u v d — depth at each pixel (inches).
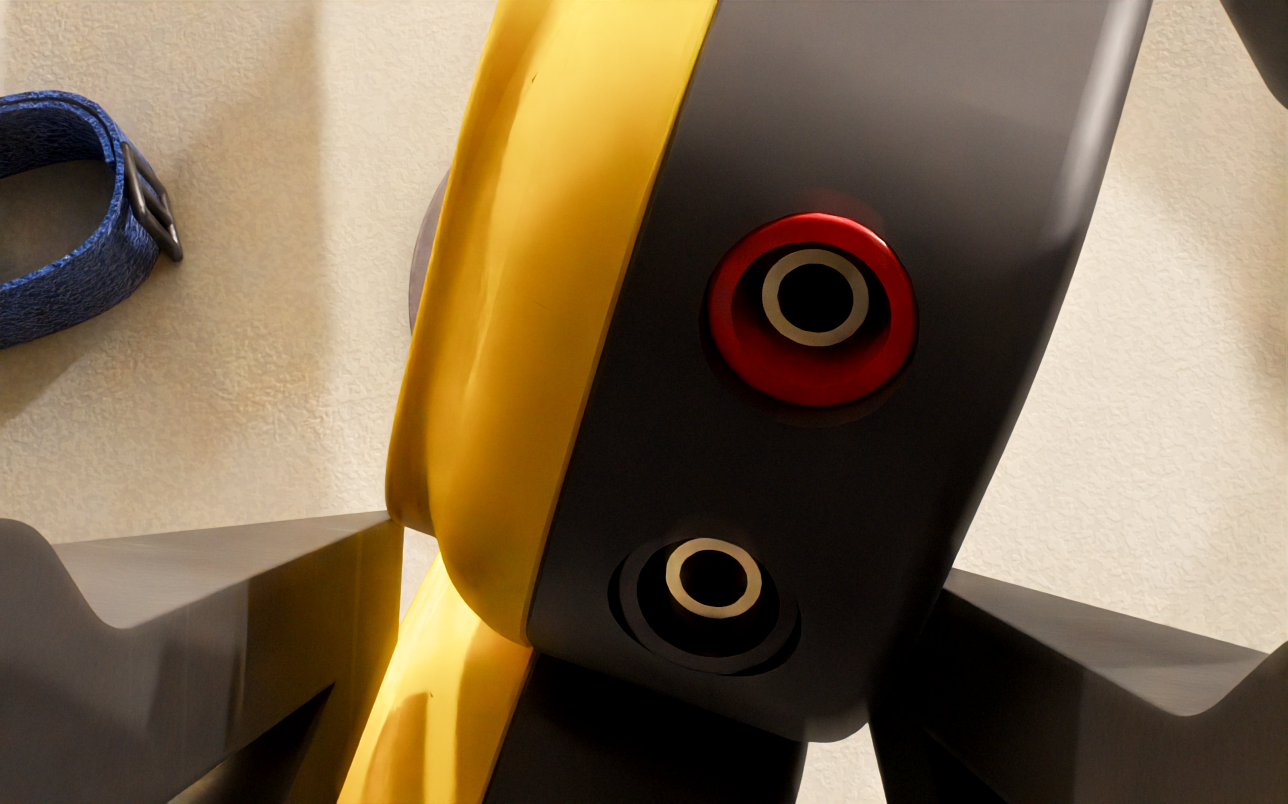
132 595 3.40
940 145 3.51
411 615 5.64
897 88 3.53
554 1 3.76
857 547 3.76
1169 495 11.01
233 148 12.43
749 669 4.06
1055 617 4.13
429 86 12.42
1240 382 11.18
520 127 3.73
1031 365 3.55
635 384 3.68
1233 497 10.97
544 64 3.73
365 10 12.66
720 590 4.15
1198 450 11.08
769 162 3.51
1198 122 11.75
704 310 3.65
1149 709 3.18
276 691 4.04
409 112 12.37
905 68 3.54
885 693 4.03
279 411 11.78
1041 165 3.50
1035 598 4.42
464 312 3.94
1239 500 10.96
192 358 11.97
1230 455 11.05
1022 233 3.49
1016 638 3.91
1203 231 11.51
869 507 3.71
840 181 3.50
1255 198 11.55
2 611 2.57
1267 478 10.98
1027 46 3.57
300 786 4.34
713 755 5.08
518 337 3.73
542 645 4.38
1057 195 3.49
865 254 3.51
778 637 4.00
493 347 3.80
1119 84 3.59
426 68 12.46
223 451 11.74
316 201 12.23
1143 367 11.28
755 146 3.51
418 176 12.21
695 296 3.57
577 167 3.56
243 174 12.35
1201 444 11.09
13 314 11.70
